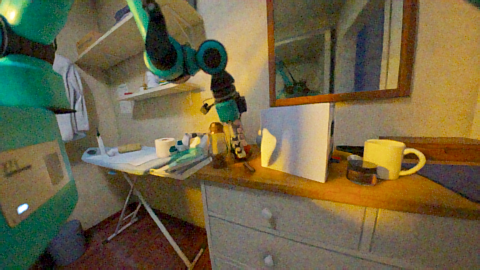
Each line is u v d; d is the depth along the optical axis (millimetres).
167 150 755
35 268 212
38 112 227
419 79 482
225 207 465
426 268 258
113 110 1450
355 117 595
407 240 266
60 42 1052
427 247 252
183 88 880
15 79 238
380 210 278
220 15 760
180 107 1027
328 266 351
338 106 615
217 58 255
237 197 435
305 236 363
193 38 858
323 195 311
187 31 872
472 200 220
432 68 460
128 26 776
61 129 974
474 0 98
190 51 251
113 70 1320
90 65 1181
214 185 467
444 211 223
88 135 1254
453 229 230
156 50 225
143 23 240
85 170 1232
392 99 529
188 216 1255
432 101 477
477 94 418
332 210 321
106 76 1304
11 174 159
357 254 314
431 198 243
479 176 281
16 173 166
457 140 400
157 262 967
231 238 484
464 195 233
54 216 220
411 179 315
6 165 155
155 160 723
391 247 281
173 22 788
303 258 378
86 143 1240
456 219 226
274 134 418
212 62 257
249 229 440
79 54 1065
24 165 181
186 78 312
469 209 207
